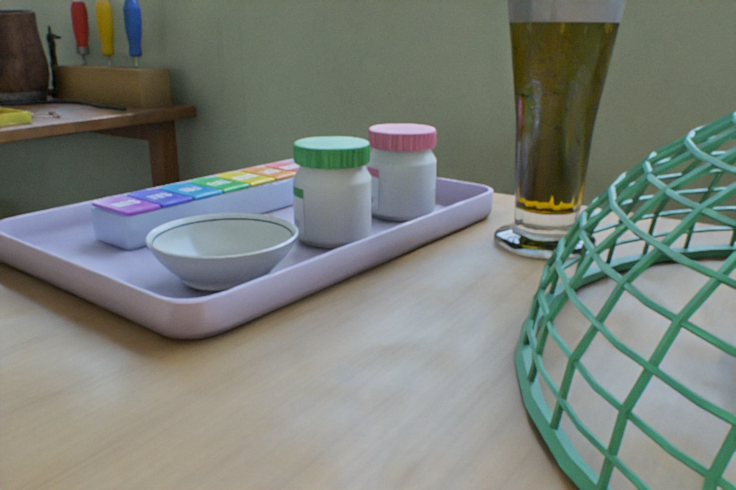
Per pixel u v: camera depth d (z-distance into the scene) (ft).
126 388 0.902
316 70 3.806
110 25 4.319
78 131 3.687
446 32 3.301
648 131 2.891
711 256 1.427
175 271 1.161
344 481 0.720
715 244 1.505
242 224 1.362
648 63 2.823
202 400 0.874
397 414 0.844
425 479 0.723
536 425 0.798
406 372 0.946
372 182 1.628
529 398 0.841
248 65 4.086
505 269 1.347
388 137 1.570
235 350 1.008
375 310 1.151
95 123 3.763
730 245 1.420
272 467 0.742
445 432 0.807
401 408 0.857
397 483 0.717
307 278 1.179
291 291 1.153
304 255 1.394
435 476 0.728
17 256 1.293
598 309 1.158
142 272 1.296
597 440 0.681
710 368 0.960
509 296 1.212
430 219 1.466
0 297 1.201
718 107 2.717
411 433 0.805
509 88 3.193
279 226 1.325
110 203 1.451
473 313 1.140
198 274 1.141
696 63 2.722
